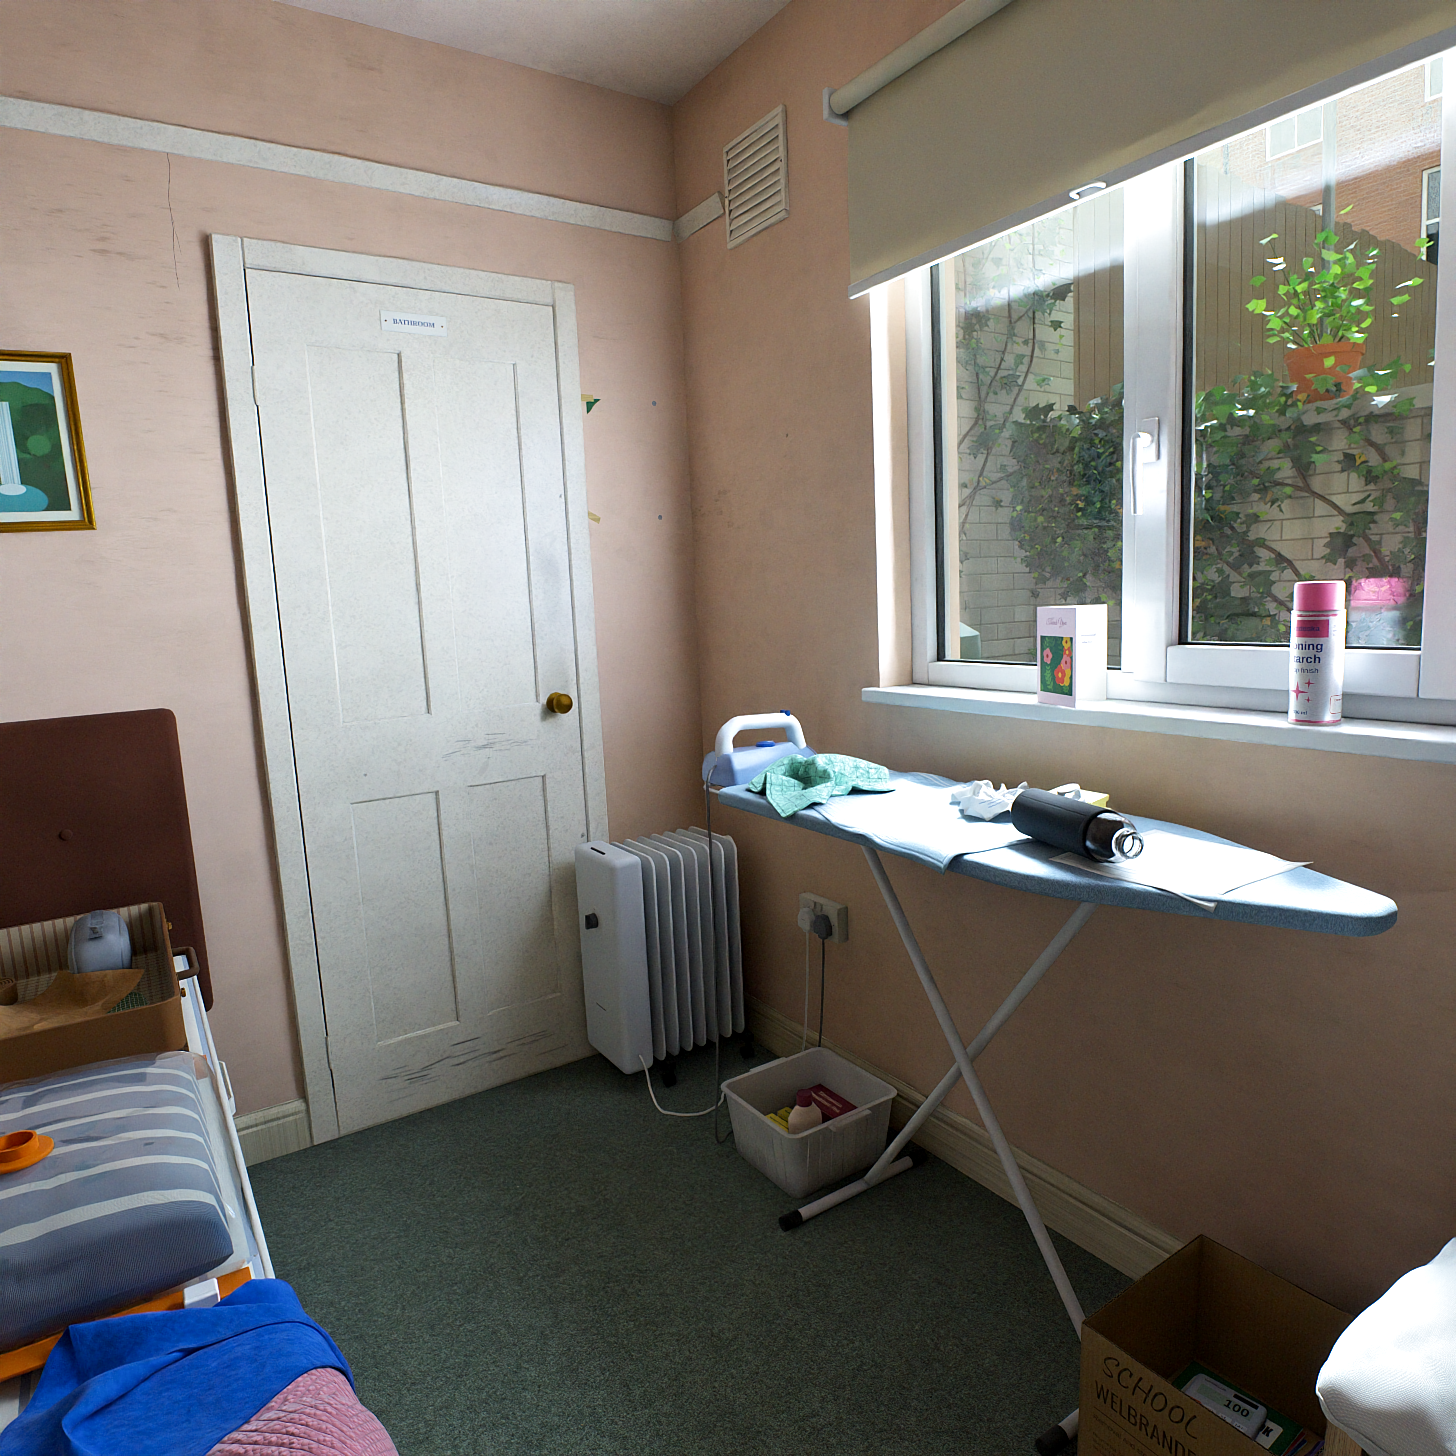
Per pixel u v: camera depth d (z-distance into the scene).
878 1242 1.786
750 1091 2.128
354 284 2.060
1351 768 1.276
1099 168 1.457
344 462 2.094
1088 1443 1.294
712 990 2.440
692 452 2.570
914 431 2.009
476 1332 1.600
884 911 2.128
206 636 1.984
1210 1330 1.445
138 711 1.875
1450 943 1.197
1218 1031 1.484
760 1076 2.143
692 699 2.670
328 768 2.130
